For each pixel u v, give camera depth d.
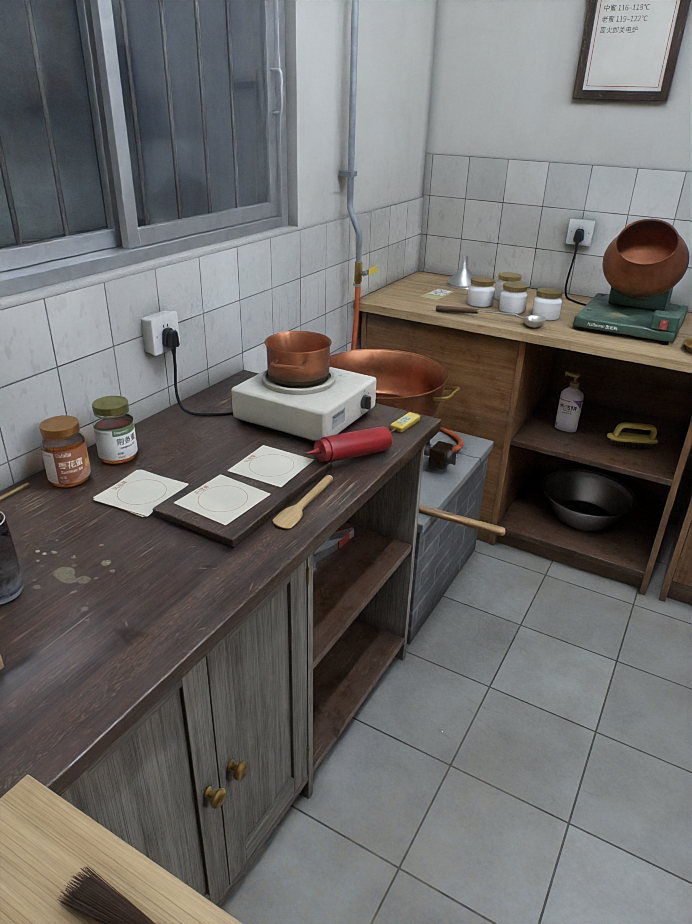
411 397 1.903
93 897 0.604
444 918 1.395
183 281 1.616
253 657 1.205
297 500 1.314
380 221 2.407
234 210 1.791
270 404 1.524
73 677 0.910
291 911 1.400
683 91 2.117
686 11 2.015
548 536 2.455
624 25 2.112
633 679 1.980
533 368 2.354
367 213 2.310
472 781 1.674
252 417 1.570
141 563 1.130
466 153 2.524
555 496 2.635
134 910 0.596
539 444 2.305
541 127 2.361
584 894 1.444
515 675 1.983
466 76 2.415
